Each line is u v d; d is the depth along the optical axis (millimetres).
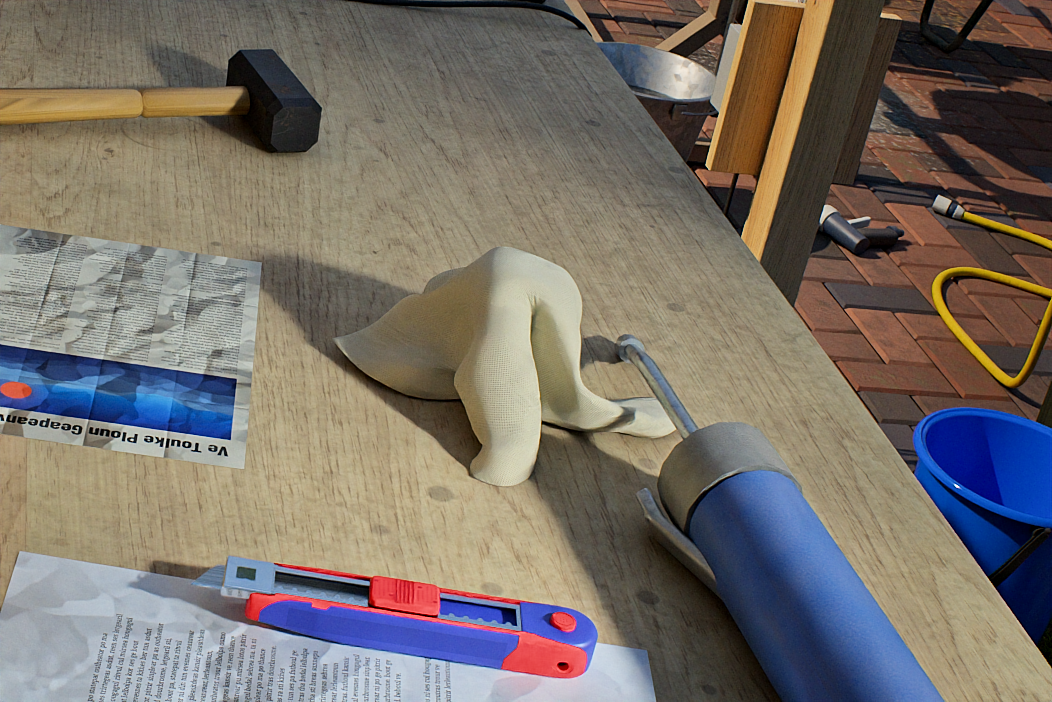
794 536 828
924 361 3091
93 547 855
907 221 3648
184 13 1543
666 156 1403
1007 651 875
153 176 1238
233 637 809
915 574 927
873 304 3269
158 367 1011
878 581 917
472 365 974
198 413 974
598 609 865
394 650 812
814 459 1019
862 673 749
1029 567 2196
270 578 817
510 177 1322
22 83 1355
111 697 762
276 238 1178
